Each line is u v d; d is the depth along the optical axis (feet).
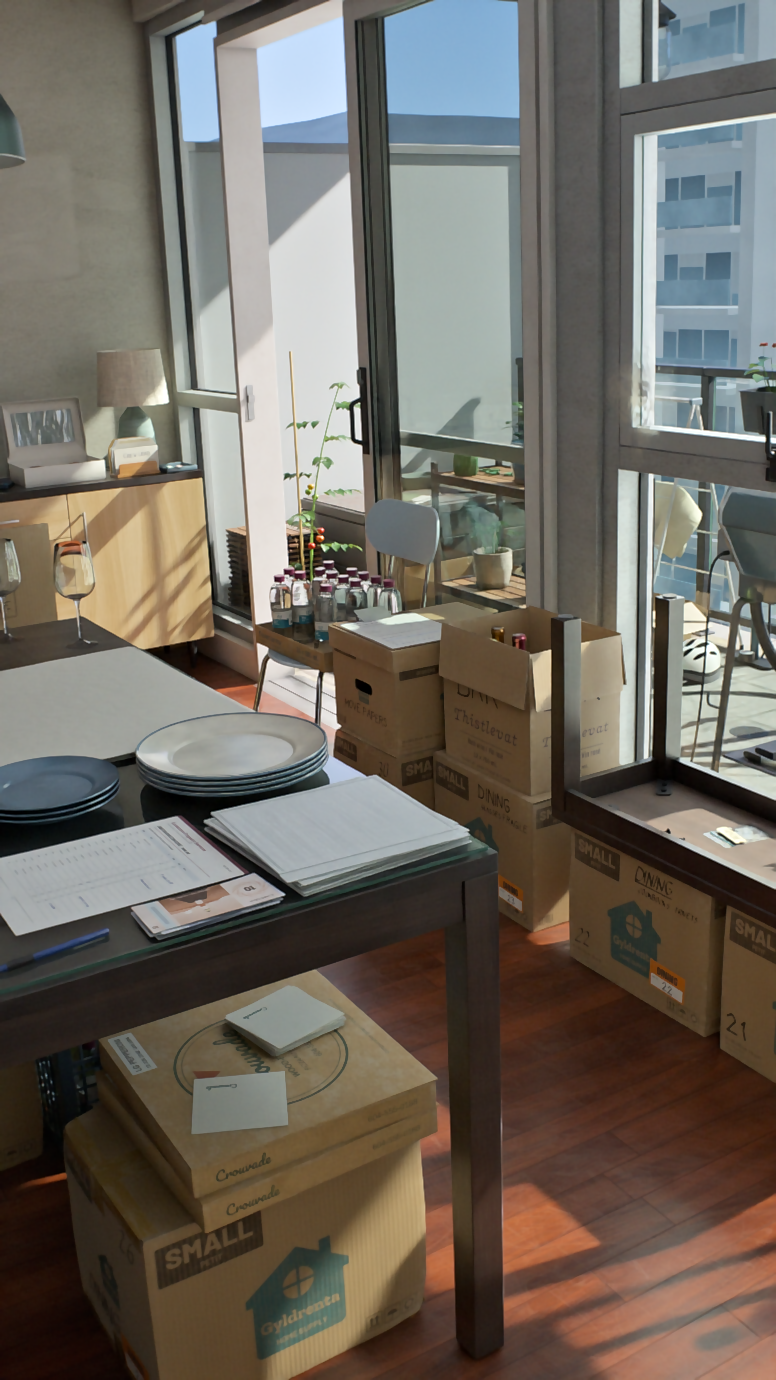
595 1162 7.309
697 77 8.710
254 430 15.540
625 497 10.248
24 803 5.733
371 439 13.120
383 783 5.813
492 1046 5.538
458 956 5.399
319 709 11.598
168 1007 4.681
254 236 14.973
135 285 16.808
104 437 17.068
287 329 18.208
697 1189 7.048
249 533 15.820
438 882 5.175
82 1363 6.036
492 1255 5.846
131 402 16.073
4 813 5.616
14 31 15.321
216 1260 5.516
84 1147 5.919
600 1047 8.407
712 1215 6.844
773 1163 7.223
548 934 9.885
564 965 9.431
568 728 9.042
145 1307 5.447
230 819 5.493
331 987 6.628
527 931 9.944
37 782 5.973
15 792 5.864
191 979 4.704
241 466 15.654
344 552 17.797
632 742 10.901
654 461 9.793
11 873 5.211
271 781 5.795
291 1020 6.247
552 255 10.180
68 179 16.058
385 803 5.594
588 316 10.005
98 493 15.720
